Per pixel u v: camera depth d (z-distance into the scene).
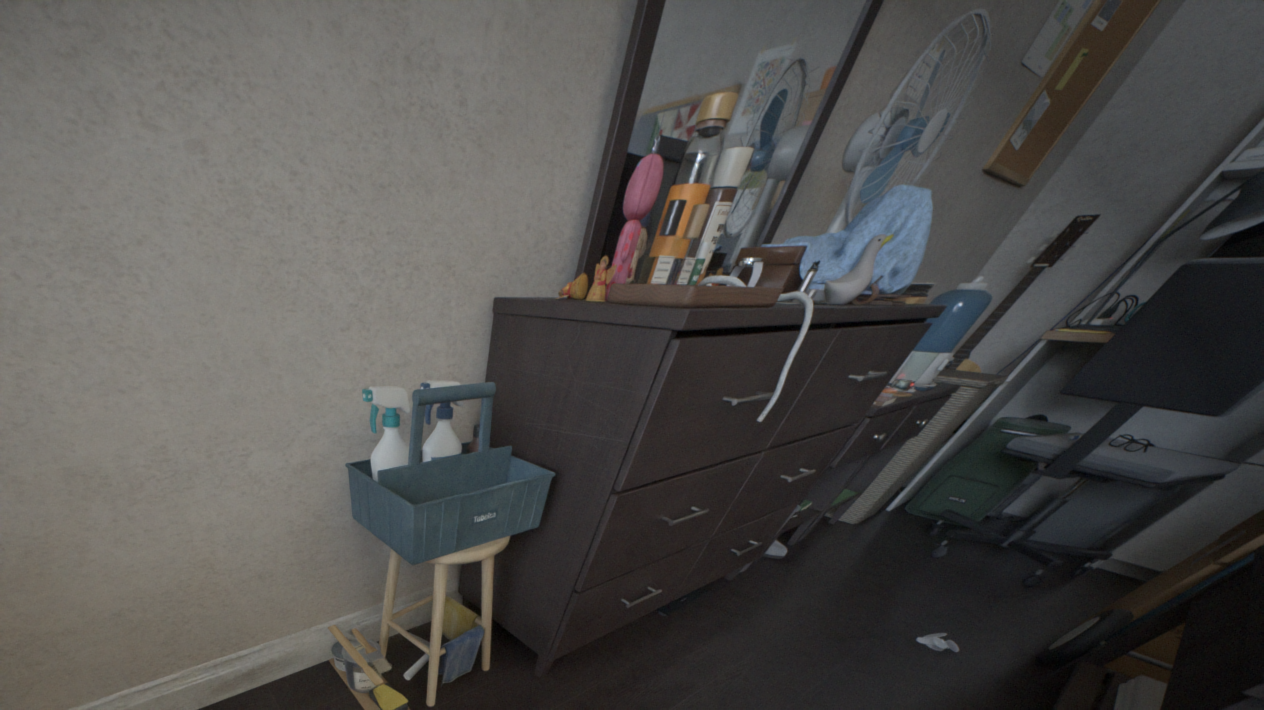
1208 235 1.390
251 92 0.523
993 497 1.938
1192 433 1.711
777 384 0.775
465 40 0.594
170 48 0.474
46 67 0.442
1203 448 1.705
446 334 0.842
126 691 0.967
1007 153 1.475
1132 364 1.293
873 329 0.899
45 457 0.638
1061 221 1.802
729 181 0.848
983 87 1.214
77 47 0.444
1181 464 1.352
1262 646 0.654
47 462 0.643
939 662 1.300
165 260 0.575
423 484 0.804
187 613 0.929
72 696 0.908
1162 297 1.224
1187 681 0.756
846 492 1.929
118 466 0.693
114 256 0.548
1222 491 1.477
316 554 1.011
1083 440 1.408
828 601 1.543
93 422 0.642
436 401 0.702
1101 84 1.534
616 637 1.363
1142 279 1.713
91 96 0.466
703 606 1.504
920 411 1.536
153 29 0.461
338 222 0.646
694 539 1.113
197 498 0.789
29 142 0.464
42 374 0.581
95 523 0.727
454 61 0.601
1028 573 1.724
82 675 0.890
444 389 0.699
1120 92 1.617
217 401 0.709
